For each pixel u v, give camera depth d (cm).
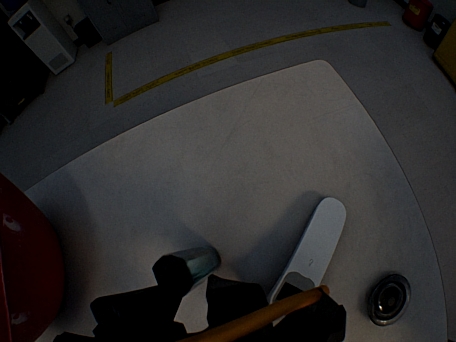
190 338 5.6
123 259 24.0
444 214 86.8
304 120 27.2
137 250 24.2
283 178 25.1
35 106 163.4
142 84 142.5
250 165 26.1
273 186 24.9
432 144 101.5
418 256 19.4
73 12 144.9
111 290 22.8
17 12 82.0
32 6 91.3
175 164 27.3
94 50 173.7
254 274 21.9
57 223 26.8
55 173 29.9
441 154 98.4
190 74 139.0
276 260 22.2
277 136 26.9
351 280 20.2
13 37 107.2
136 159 28.4
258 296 9.2
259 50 139.6
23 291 11.9
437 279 17.5
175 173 26.9
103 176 28.3
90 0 118.4
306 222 23.1
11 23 85.9
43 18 112.4
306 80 29.4
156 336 6.5
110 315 9.0
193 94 132.4
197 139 28.1
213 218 24.5
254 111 28.5
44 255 17.6
